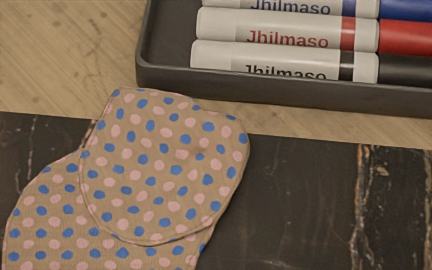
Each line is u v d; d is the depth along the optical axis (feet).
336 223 1.770
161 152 1.790
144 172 1.797
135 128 1.803
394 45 1.943
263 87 1.893
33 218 1.761
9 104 1.929
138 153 1.807
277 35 1.959
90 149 1.820
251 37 1.966
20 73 1.974
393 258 1.729
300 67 1.902
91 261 1.714
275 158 1.850
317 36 1.952
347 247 1.742
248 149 1.774
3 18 2.059
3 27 2.044
